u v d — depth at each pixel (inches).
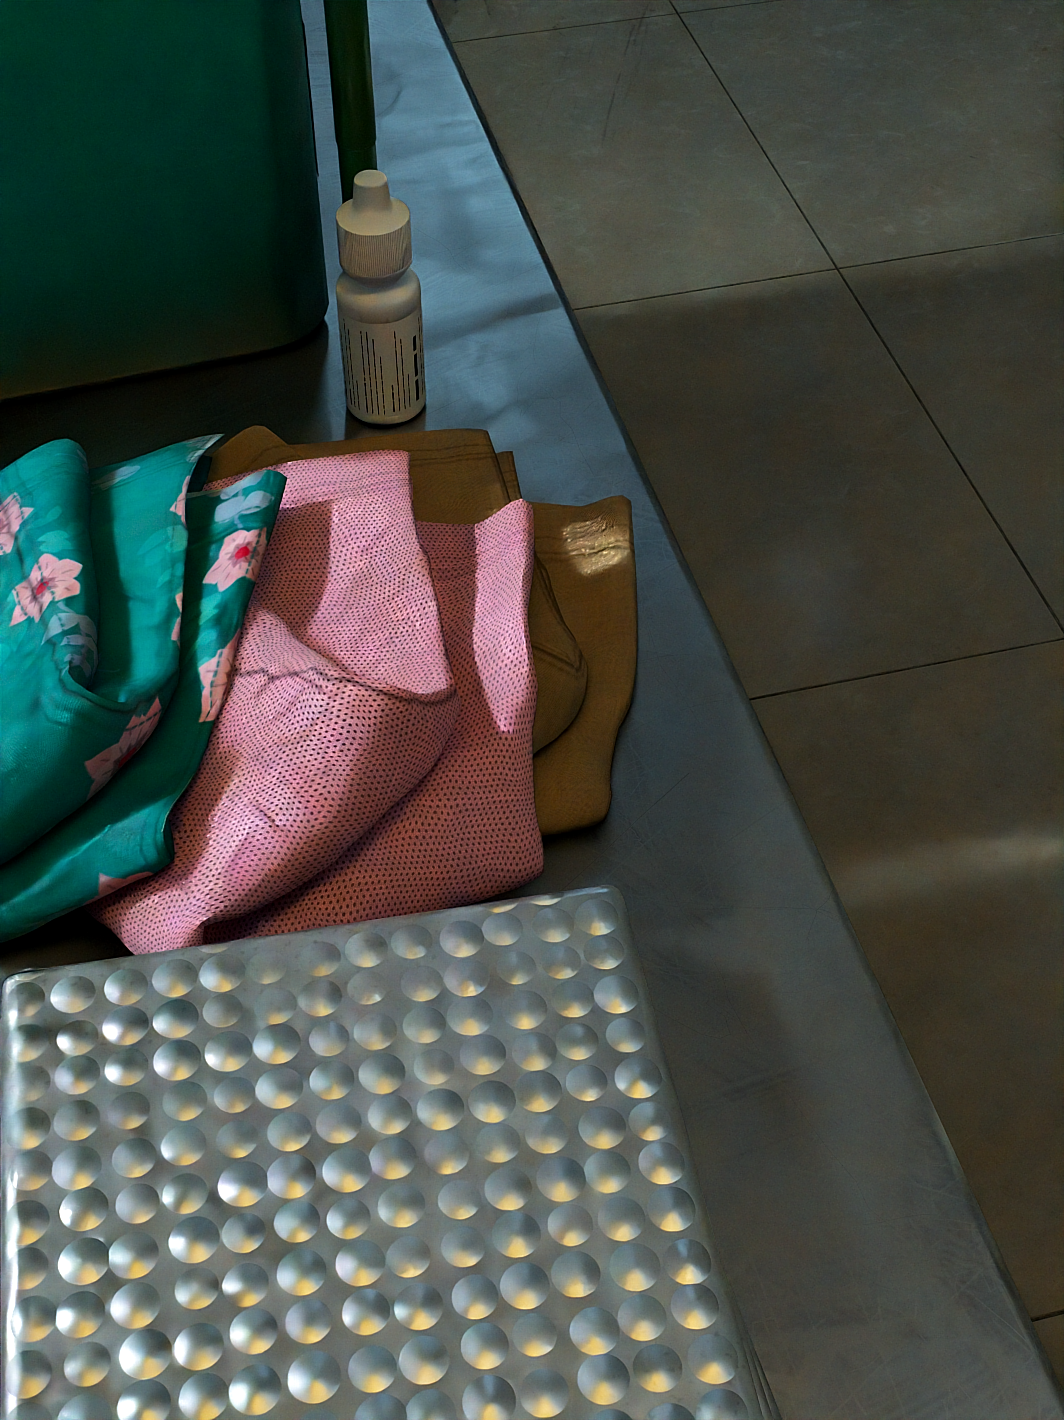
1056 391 78.85
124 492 20.73
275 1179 15.20
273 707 17.65
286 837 17.00
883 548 72.49
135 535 19.99
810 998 17.61
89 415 23.30
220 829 17.28
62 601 18.78
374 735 17.02
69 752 17.11
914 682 67.81
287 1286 14.60
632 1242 14.84
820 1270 15.81
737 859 18.70
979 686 67.67
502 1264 14.71
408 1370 14.15
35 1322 14.40
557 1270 14.68
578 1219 14.97
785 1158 16.51
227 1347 14.27
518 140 91.81
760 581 71.28
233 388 23.65
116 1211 15.02
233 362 24.01
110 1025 16.17
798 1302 15.62
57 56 20.37
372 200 21.13
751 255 85.38
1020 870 62.17
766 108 93.74
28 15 19.96
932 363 80.12
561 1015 16.24
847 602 70.53
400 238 21.42
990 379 79.39
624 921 16.93
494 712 18.28
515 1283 14.61
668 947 18.00
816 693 67.46
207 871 17.08
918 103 94.04
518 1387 14.06
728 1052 17.22
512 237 25.84
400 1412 13.94
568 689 18.87
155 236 22.27
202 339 23.48
